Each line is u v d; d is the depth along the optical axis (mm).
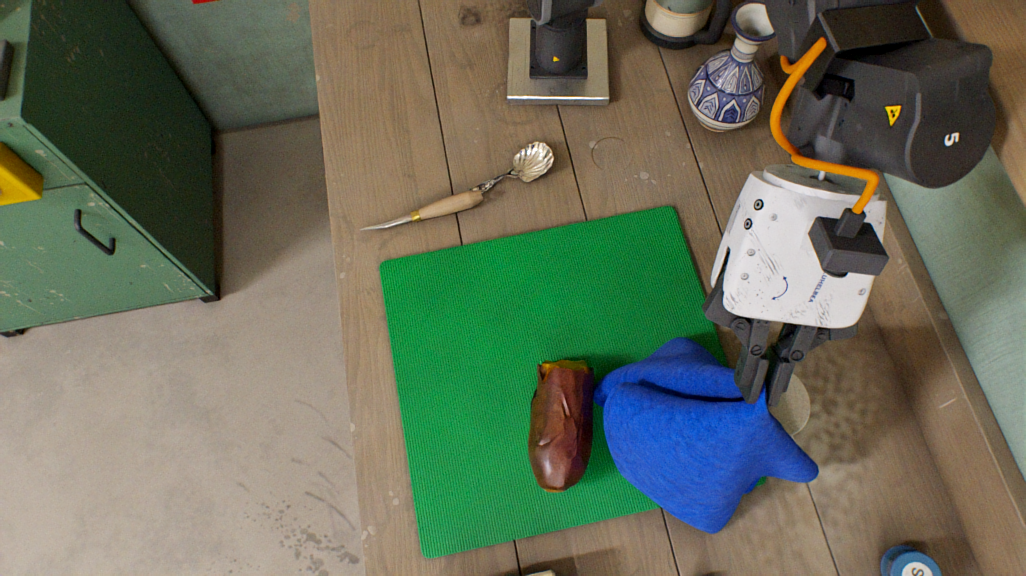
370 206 929
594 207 923
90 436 1669
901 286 790
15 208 1272
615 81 1001
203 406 1692
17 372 1733
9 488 1625
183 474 1630
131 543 1574
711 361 679
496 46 1029
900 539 759
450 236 910
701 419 592
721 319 527
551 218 917
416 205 928
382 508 780
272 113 1976
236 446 1653
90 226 1367
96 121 1294
